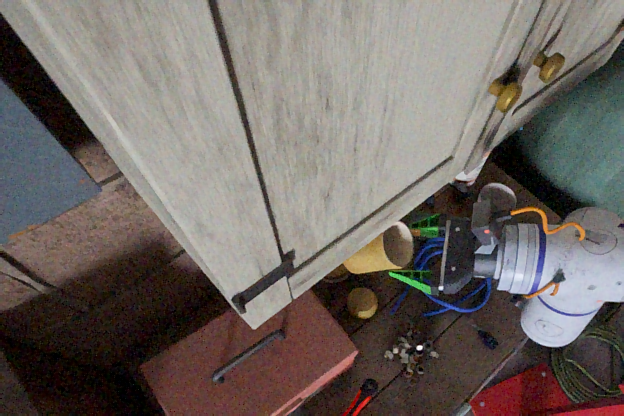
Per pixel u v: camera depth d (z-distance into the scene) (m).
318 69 0.223
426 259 0.887
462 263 0.511
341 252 0.449
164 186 0.198
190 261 0.688
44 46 0.153
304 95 0.230
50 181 0.347
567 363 1.757
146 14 0.137
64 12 0.121
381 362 0.802
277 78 0.207
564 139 0.952
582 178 0.986
